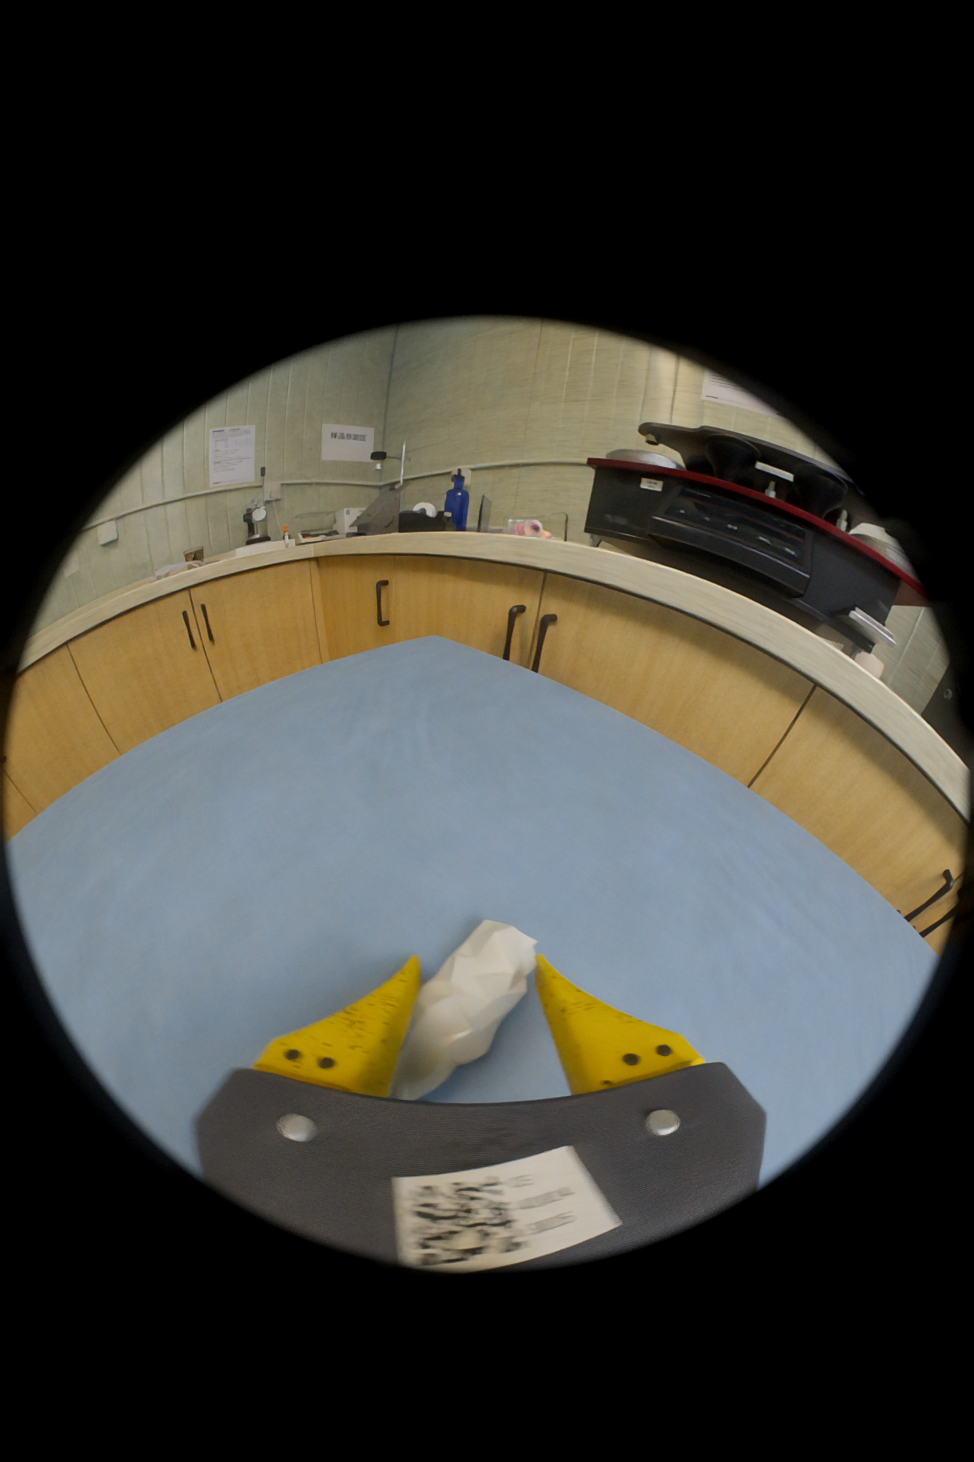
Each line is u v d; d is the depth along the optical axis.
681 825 0.236
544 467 0.708
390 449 0.963
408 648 0.462
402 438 0.888
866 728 0.194
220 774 0.220
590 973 0.146
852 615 0.175
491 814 0.224
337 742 0.266
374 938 0.149
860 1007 0.100
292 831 0.191
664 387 0.300
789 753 0.288
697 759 0.319
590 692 0.465
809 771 0.274
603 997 0.136
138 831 0.161
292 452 0.716
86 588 0.409
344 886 0.169
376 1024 0.075
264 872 0.165
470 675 0.398
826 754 0.248
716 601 0.256
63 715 0.350
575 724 0.333
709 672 0.324
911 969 0.103
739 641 0.277
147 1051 0.067
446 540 0.446
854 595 0.185
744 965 0.145
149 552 0.566
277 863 0.171
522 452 0.705
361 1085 0.051
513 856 0.199
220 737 0.258
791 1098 0.072
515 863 0.195
